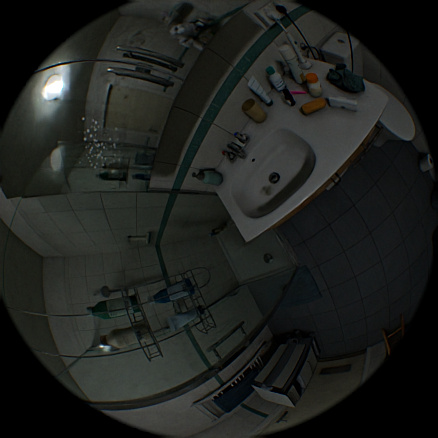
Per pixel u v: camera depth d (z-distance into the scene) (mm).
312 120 241
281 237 1004
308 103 210
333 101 141
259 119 380
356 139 142
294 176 433
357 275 459
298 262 924
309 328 697
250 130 451
